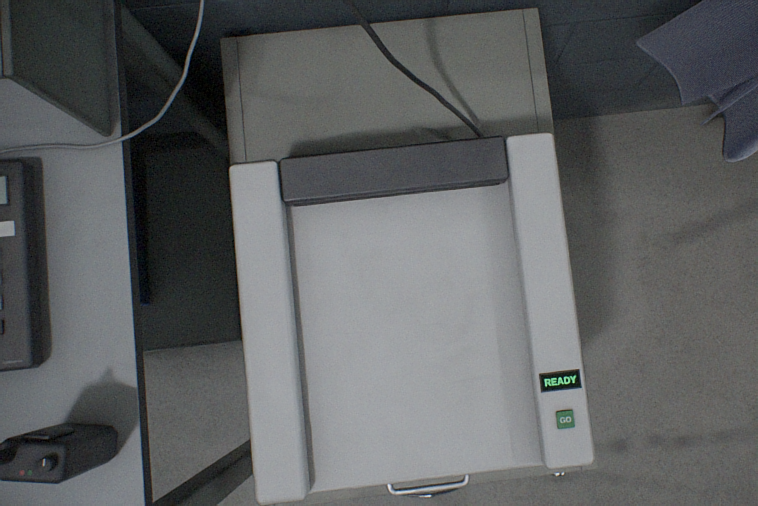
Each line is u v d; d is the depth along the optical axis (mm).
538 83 1104
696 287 1803
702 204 1827
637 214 1819
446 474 874
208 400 1739
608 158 1833
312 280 892
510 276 900
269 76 1094
